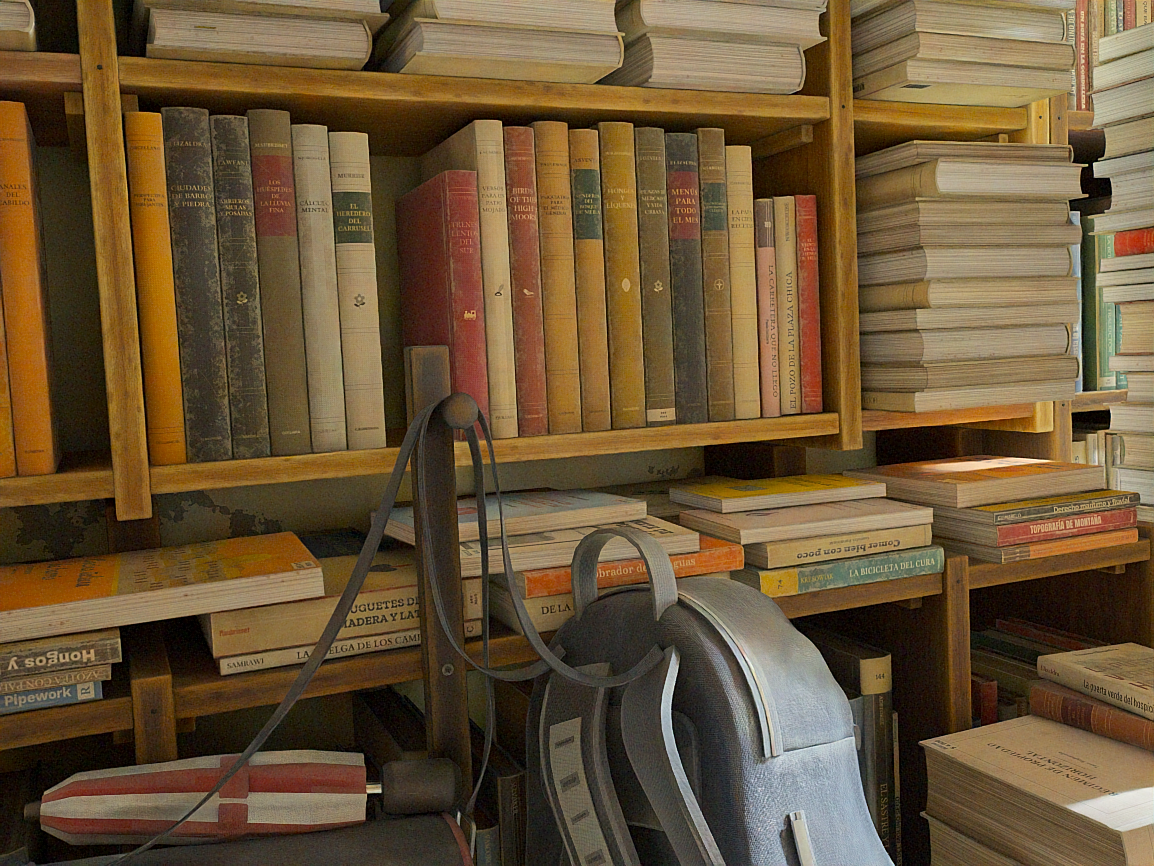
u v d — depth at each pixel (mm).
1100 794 857
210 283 930
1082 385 1352
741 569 984
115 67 875
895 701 1124
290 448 961
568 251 1058
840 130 1153
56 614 750
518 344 1043
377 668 834
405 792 776
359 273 978
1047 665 1052
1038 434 1318
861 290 1199
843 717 775
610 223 1075
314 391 969
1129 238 1196
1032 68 1160
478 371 1026
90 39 867
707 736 705
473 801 795
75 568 877
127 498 895
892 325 1144
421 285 1109
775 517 1018
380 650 847
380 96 965
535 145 1043
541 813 818
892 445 1506
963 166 1107
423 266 1097
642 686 726
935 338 1135
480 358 1028
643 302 1095
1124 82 1188
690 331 1113
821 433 1169
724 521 1009
